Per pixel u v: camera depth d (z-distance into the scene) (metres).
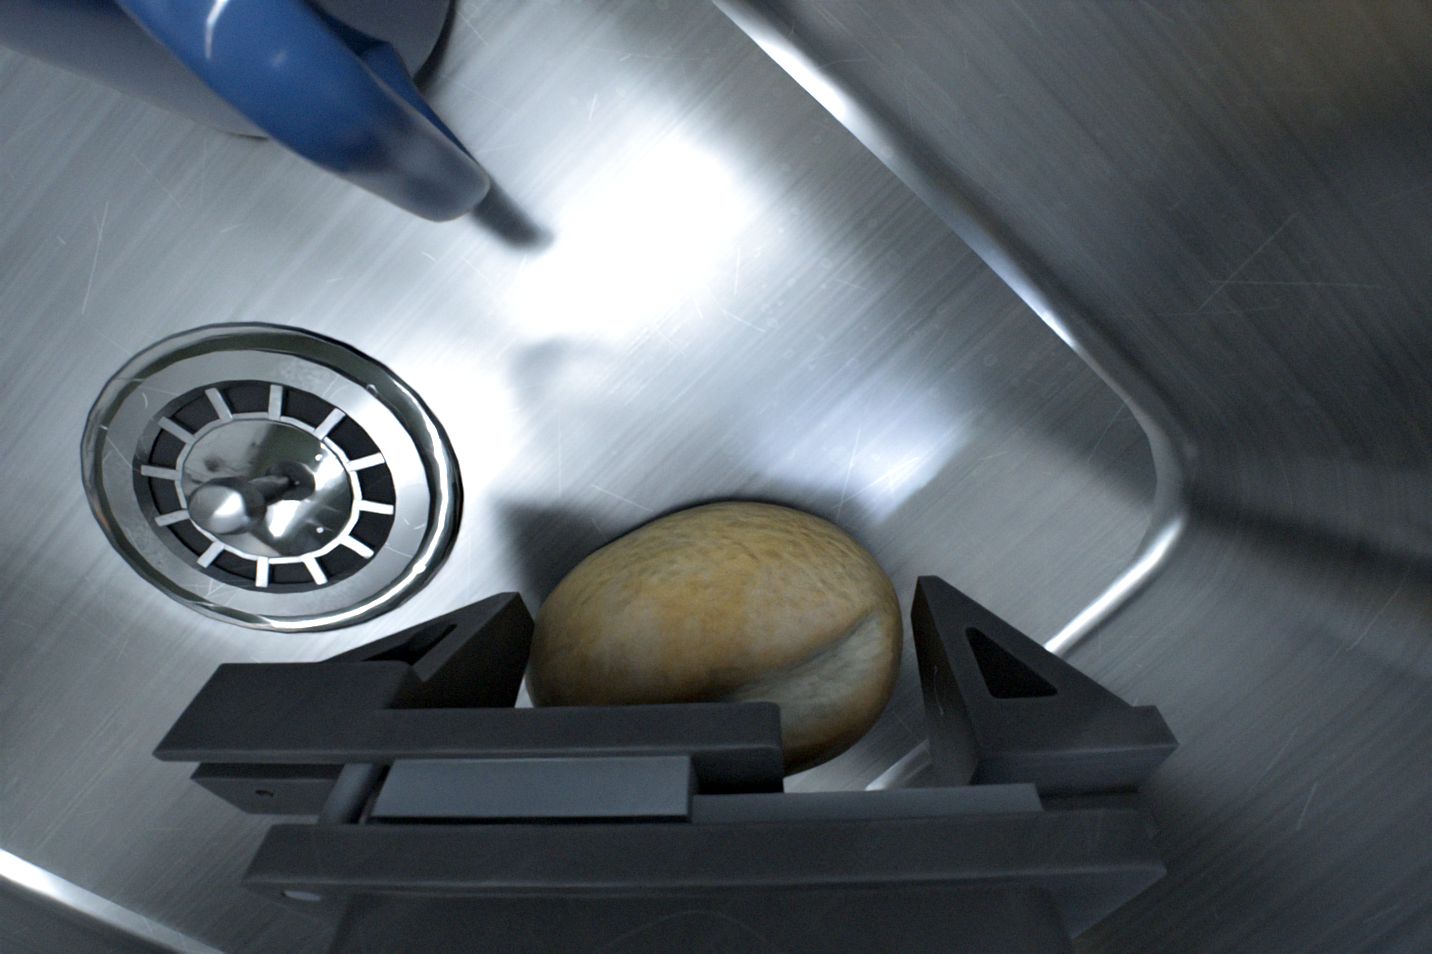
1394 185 0.076
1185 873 0.123
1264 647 0.144
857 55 0.126
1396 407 0.108
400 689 0.091
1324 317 0.102
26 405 0.140
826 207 0.146
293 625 0.159
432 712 0.086
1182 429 0.165
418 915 0.067
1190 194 0.100
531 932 0.065
